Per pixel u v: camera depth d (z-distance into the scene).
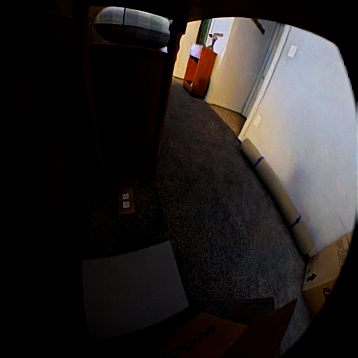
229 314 0.306
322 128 0.506
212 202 0.680
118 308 0.194
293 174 0.803
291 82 0.713
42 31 0.095
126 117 0.538
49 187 0.233
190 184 0.713
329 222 0.432
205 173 0.822
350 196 0.278
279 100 0.874
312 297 0.272
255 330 0.099
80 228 0.359
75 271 0.254
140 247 0.419
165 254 0.335
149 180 0.640
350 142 0.281
